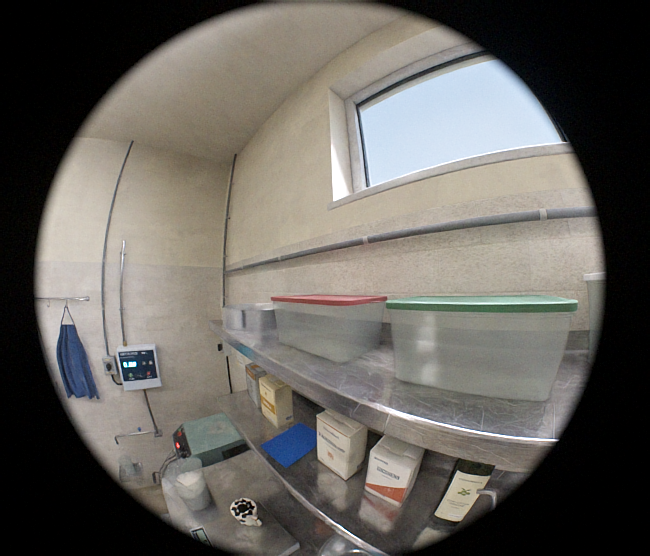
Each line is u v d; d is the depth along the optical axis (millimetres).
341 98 710
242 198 1237
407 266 443
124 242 945
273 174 929
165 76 507
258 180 1061
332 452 367
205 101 795
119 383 838
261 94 839
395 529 174
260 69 654
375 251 509
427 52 374
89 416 605
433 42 318
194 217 1370
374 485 279
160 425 1019
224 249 1374
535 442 65
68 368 554
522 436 78
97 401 695
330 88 648
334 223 617
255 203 1067
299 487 312
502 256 287
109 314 885
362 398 201
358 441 355
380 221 496
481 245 319
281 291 833
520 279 260
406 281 445
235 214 1320
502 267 288
